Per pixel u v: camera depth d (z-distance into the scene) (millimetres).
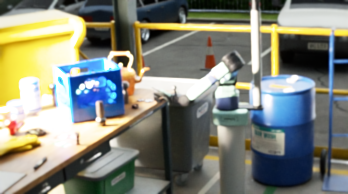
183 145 4439
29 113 3651
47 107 3757
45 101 3894
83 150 3017
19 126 3377
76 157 2963
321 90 4795
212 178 4707
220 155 3851
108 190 3743
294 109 4291
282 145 4368
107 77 3422
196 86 3481
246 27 4910
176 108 4348
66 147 3043
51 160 2878
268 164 4454
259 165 4519
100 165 3782
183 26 5138
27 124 3441
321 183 4496
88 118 3435
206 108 4645
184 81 4842
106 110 3470
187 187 4570
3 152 2922
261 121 4398
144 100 3798
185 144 4433
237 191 3877
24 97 3632
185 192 4486
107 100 3790
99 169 3730
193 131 4447
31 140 3054
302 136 4376
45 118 3536
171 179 4119
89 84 4009
